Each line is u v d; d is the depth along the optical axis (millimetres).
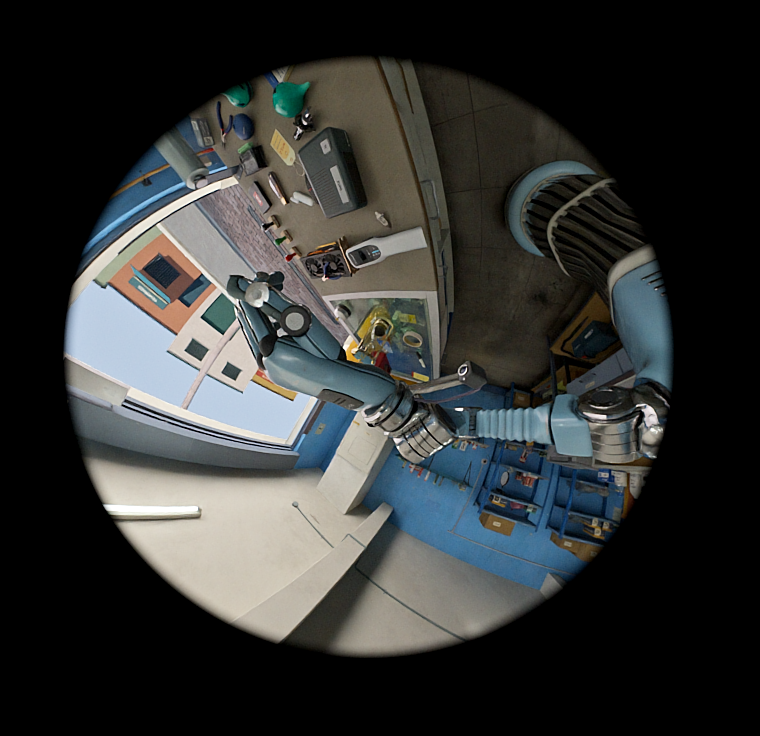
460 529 1053
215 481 745
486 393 2030
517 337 1108
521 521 701
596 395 78
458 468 1607
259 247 1718
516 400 1528
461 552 835
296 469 1914
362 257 331
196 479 607
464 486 1260
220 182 521
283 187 229
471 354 1756
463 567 646
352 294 567
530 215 262
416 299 926
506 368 1545
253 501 848
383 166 151
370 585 442
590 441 68
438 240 584
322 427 2303
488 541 791
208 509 473
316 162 135
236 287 71
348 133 104
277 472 1549
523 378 1468
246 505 753
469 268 909
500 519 806
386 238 259
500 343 1314
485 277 886
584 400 93
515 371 1476
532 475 911
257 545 464
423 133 258
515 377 1558
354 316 2419
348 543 713
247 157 131
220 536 361
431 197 412
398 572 606
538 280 617
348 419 2824
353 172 158
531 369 1266
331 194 192
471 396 2130
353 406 134
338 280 526
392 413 133
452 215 644
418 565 707
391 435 153
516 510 876
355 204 204
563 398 132
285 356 92
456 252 861
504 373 1643
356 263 355
